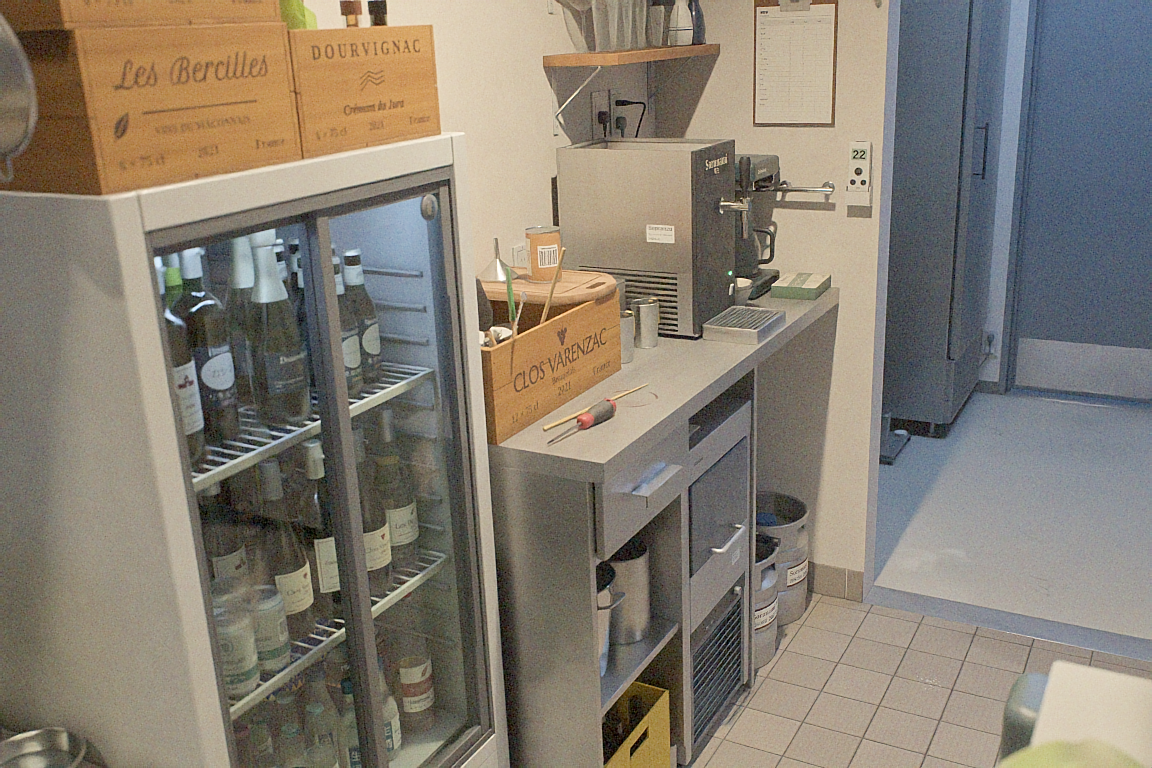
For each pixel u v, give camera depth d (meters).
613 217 2.651
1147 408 4.822
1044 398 4.996
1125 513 3.853
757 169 2.903
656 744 2.453
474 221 2.482
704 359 2.504
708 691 2.819
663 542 2.421
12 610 1.621
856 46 2.890
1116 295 4.785
